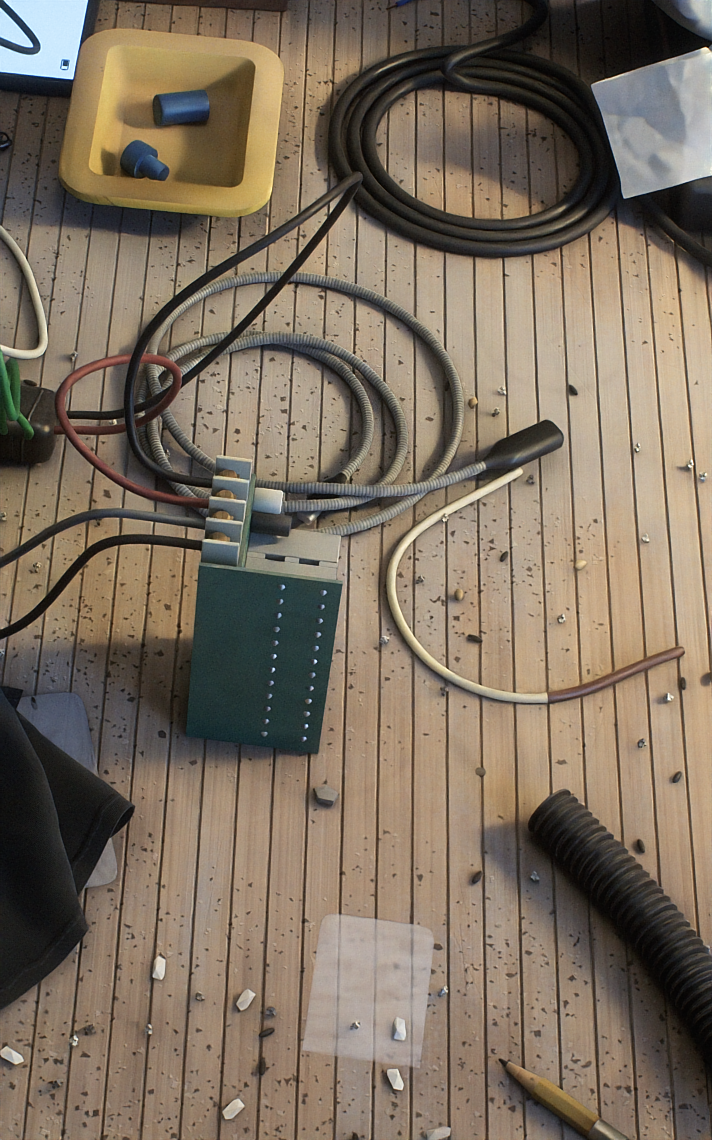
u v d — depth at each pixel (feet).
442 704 3.166
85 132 3.641
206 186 3.594
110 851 2.992
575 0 4.041
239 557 2.896
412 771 3.103
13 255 3.580
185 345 3.479
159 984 2.889
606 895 2.972
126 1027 2.852
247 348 3.509
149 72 3.788
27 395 3.322
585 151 3.790
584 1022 2.907
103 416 3.322
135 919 2.939
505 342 3.562
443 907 2.985
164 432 3.401
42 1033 2.838
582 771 3.123
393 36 3.945
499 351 3.547
